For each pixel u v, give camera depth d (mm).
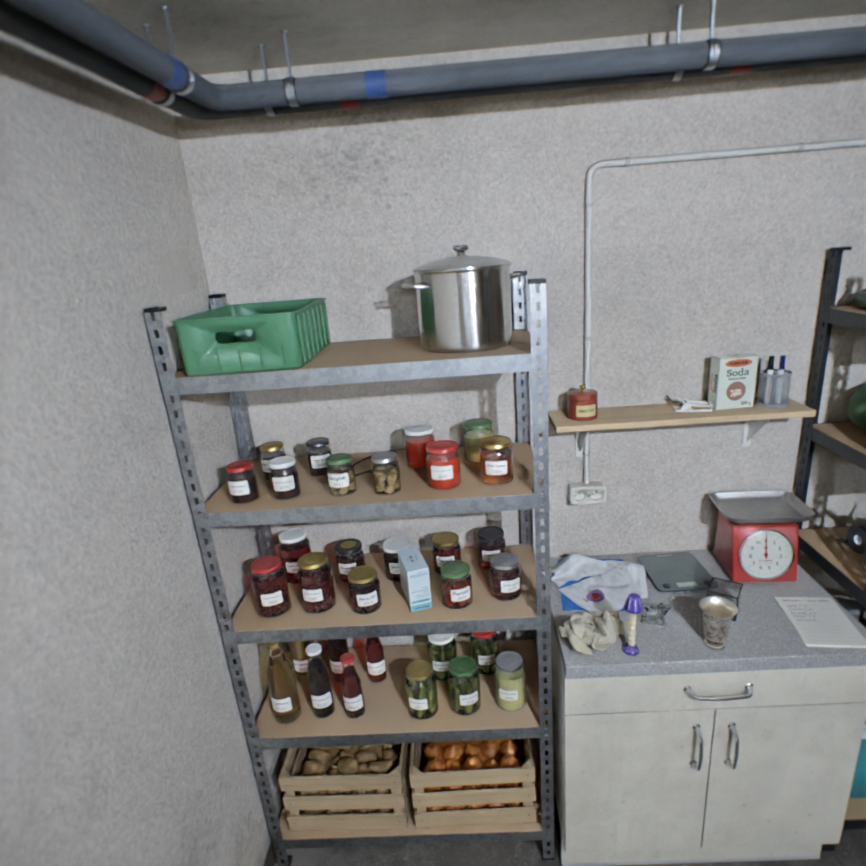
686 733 1574
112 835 1115
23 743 916
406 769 1909
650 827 1694
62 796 992
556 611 1691
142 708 1239
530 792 1809
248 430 1817
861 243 1629
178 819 1353
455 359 1330
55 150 1078
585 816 1684
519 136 1555
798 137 1544
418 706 1721
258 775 1768
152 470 1337
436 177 1592
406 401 1806
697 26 1445
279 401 1814
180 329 1325
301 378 1352
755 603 1658
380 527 1955
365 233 1644
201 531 1490
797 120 1531
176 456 1451
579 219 1621
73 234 1113
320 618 1625
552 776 1748
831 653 1447
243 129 1561
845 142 1529
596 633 1510
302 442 1858
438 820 1850
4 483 911
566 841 1719
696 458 1852
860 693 1519
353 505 1459
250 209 1628
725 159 1565
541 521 1937
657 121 1537
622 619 1634
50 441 1017
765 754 1594
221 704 1611
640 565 1838
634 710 1551
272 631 1592
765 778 1623
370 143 1567
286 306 1665
